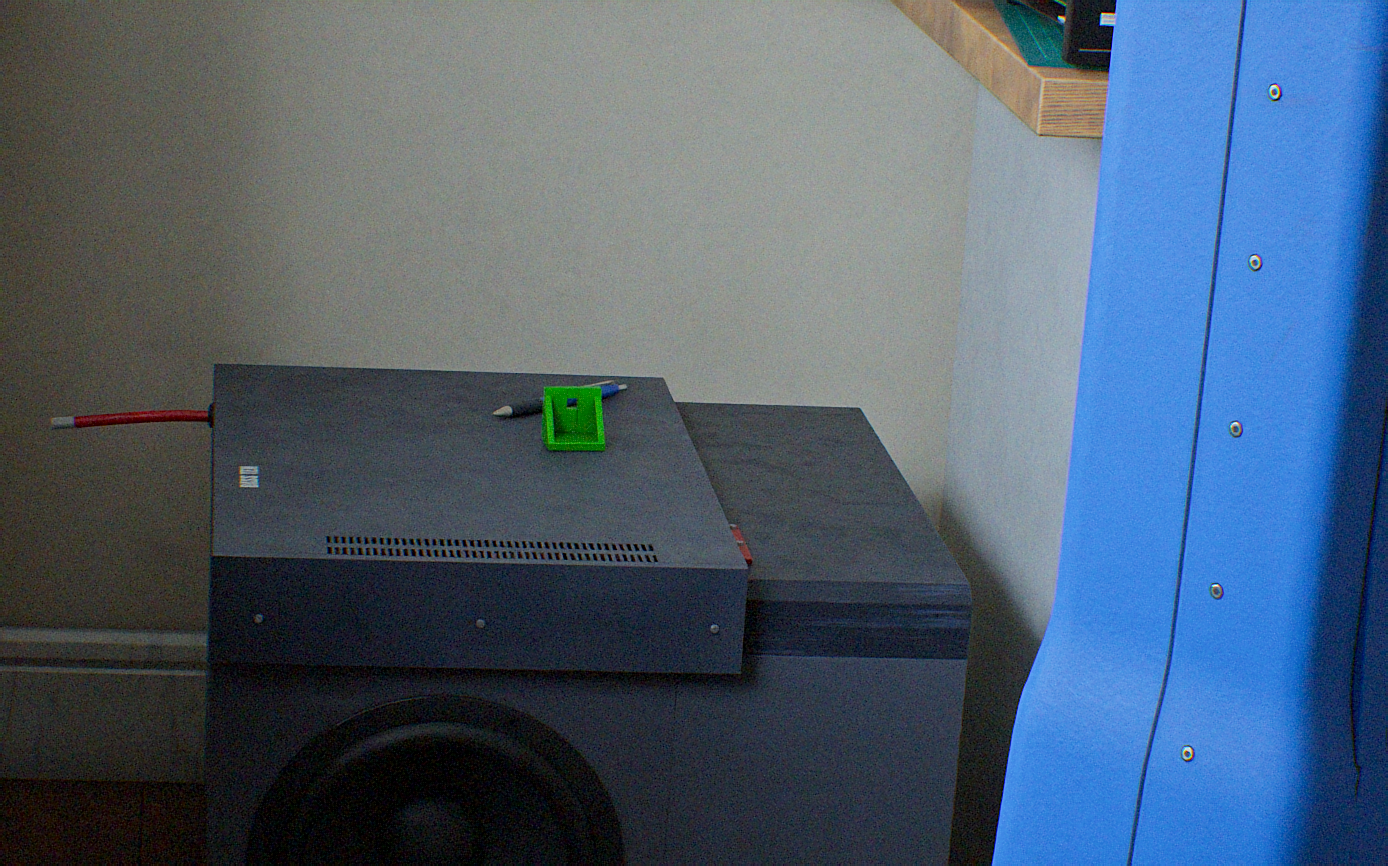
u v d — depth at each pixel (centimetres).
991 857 269.5
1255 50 82.4
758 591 234.1
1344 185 81.2
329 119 281.5
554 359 289.6
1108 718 88.0
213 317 284.9
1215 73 83.3
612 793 236.4
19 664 289.8
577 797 235.8
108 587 290.2
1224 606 85.4
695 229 288.0
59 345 283.8
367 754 232.3
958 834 281.2
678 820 237.6
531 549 232.2
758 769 237.3
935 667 236.9
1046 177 258.4
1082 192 247.7
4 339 283.1
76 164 279.8
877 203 289.4
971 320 282.1
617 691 234.4
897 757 238.4
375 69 280.8
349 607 228.6
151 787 292.7
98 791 291.1
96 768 292.9
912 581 236.4
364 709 232.3
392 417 260.0
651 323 289.8
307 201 283.2
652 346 290.4
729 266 289.3
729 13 283.3
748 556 237.9
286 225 283.5
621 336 289.8
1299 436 83.1
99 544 289.0
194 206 282.1
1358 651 85.0
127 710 291.8
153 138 280.1
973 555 278.9
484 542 232.9
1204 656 86.0
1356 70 80.5
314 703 231.8
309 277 285.0
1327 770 84.6
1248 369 83.9
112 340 284.3
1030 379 261.6
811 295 290.9
